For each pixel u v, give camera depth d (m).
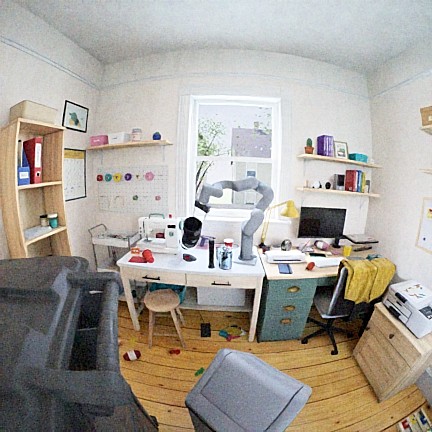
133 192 1.814
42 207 1.087
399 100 1.103
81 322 0.322
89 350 0.259
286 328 1.385
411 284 0.897
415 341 0.564
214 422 0.374
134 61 1.553
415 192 1.092
